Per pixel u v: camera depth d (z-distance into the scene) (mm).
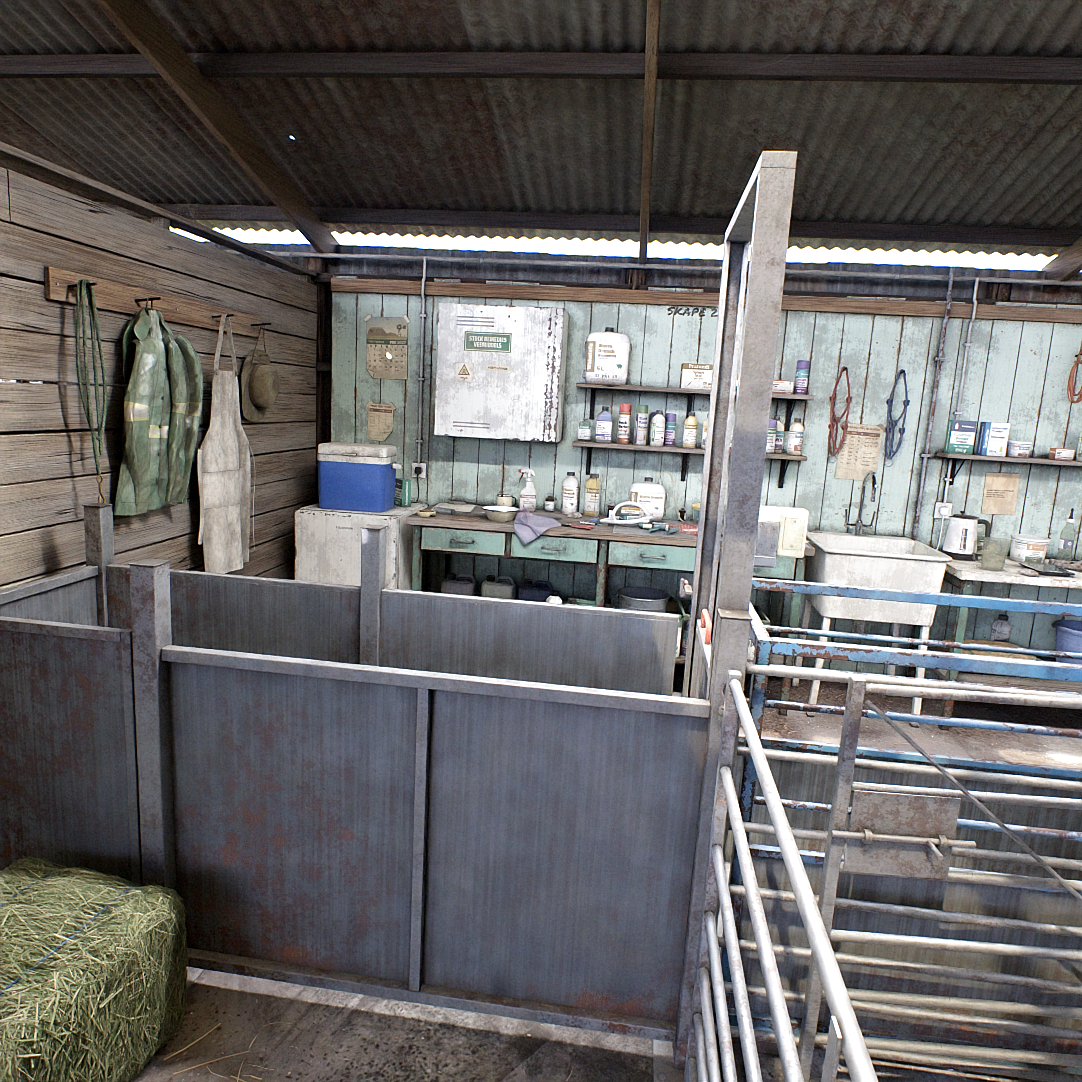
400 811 1750
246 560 3730
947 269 4094
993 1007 1527
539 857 1724
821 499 4204
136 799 1809
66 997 1396
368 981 1818
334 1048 1732
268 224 4566
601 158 3579
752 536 1559
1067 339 3910
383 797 1750
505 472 4409
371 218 4217
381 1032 1784
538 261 4204
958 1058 1664
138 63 3077
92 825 1850
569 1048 1770
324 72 2990
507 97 3187
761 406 1514
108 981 1490
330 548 3984
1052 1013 1521
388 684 1671
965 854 1571
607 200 3938
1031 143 3182
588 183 3799
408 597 2351
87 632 1751
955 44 2682
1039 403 3979
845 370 4077
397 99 3285
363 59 2961
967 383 4008
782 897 1640
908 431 4087
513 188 3914
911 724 3780
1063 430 3985
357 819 1768
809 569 4031
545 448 4357
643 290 4122
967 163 3343
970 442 3948
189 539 3332
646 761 1652
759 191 1449
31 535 2449
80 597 2406
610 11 2673
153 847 1804
